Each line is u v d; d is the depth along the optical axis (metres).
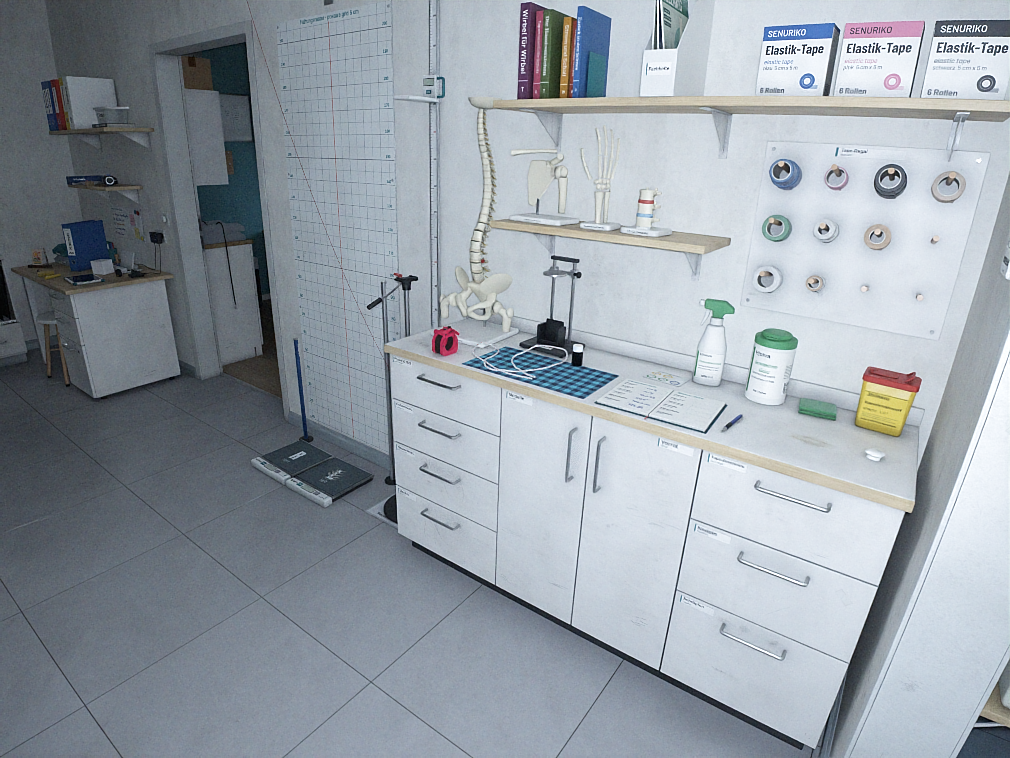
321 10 2.360
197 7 2.866
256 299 4.352
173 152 3.452
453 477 2.000
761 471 1.344
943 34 1.116
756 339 1.586
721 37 1.525
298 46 2.486
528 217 1.828
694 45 1.453
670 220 1.755
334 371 2.992
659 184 1.743
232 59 5.213
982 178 1.265
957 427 1.087
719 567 1.481
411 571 2.233
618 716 1.662
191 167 3.575
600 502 1.652
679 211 1.731
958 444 1.025
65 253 3.930
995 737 1.574
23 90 4.009
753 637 1.477
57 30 3.953
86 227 3.802
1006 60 1.071
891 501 1.177
